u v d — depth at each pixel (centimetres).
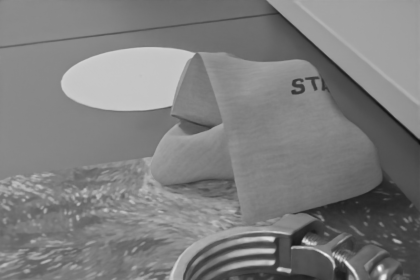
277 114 41.3
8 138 50.2
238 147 40.3
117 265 38.0
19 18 70.2
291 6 63.8
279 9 66.7
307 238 36.7
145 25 67.6
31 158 47.8
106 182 44.8
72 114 52.9
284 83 42.1
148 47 62.9
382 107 52.4
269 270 36.9
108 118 52.2
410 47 53.5
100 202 43.0
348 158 41.3
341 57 55.6
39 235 40.4
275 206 40.6
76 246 39.5
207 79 44.5
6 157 48.0
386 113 51.6
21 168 46.8
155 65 59.6
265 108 41.3
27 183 45.0
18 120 52.4
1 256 38.9
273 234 36.0
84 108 53.7
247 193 40.2
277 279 36.7
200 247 35.0
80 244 39.6
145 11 70.8
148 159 46.9
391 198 42.4
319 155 41.0
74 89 56.2
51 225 41.2
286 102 41.7
